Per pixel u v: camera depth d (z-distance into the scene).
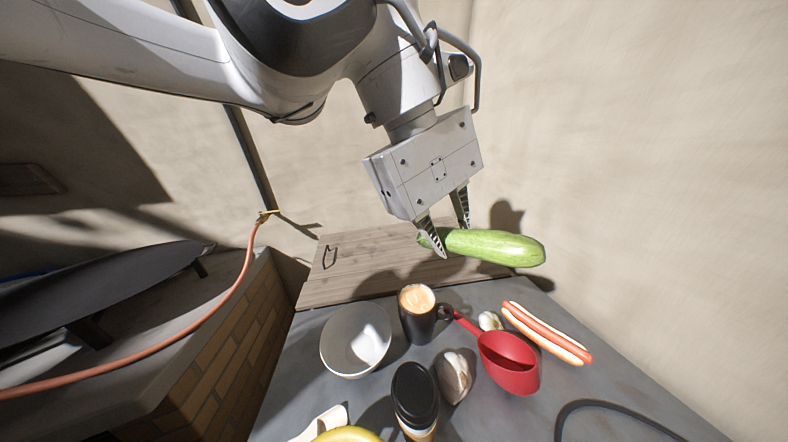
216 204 0.861
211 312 0.593
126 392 0.476
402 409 0.264
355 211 0.941
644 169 0.344
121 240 0.885
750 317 0.303
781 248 0.278
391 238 0.813
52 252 0.881
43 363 0.584
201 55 0.208
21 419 0.486
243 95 0.228
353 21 0.150
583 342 0.420
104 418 0.465
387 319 0.433
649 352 0.388
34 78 0.686
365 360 0.410
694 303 0.332
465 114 0.241
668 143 0.323
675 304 0.347
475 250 0.269
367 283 0.595
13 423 0.483
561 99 0.440
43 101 0.705
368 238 0.836
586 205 0.419
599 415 0.338
